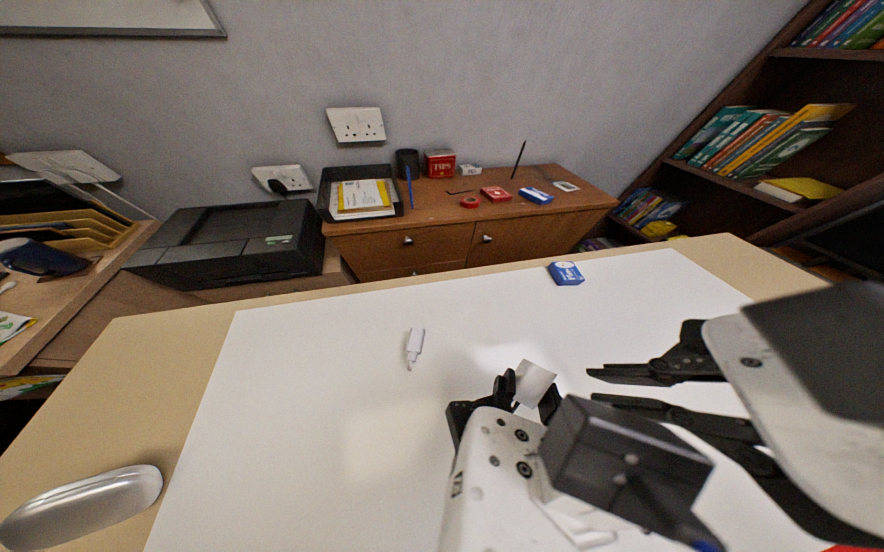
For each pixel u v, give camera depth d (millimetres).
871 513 62
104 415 308
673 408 115
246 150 629
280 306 433
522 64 568
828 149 689
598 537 86
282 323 408
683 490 71
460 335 394
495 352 374
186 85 490
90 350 371
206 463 273
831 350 51
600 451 77
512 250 823
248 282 657
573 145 813
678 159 905
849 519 65
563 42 543
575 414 86
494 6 469
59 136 528
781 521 244
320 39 466
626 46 574
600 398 143
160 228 620
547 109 680
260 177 678
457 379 343
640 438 74
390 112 610
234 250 559
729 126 749
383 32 473
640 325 411
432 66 538
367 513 246
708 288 475
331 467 272
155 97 498
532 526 85
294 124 594
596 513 81
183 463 273
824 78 668
